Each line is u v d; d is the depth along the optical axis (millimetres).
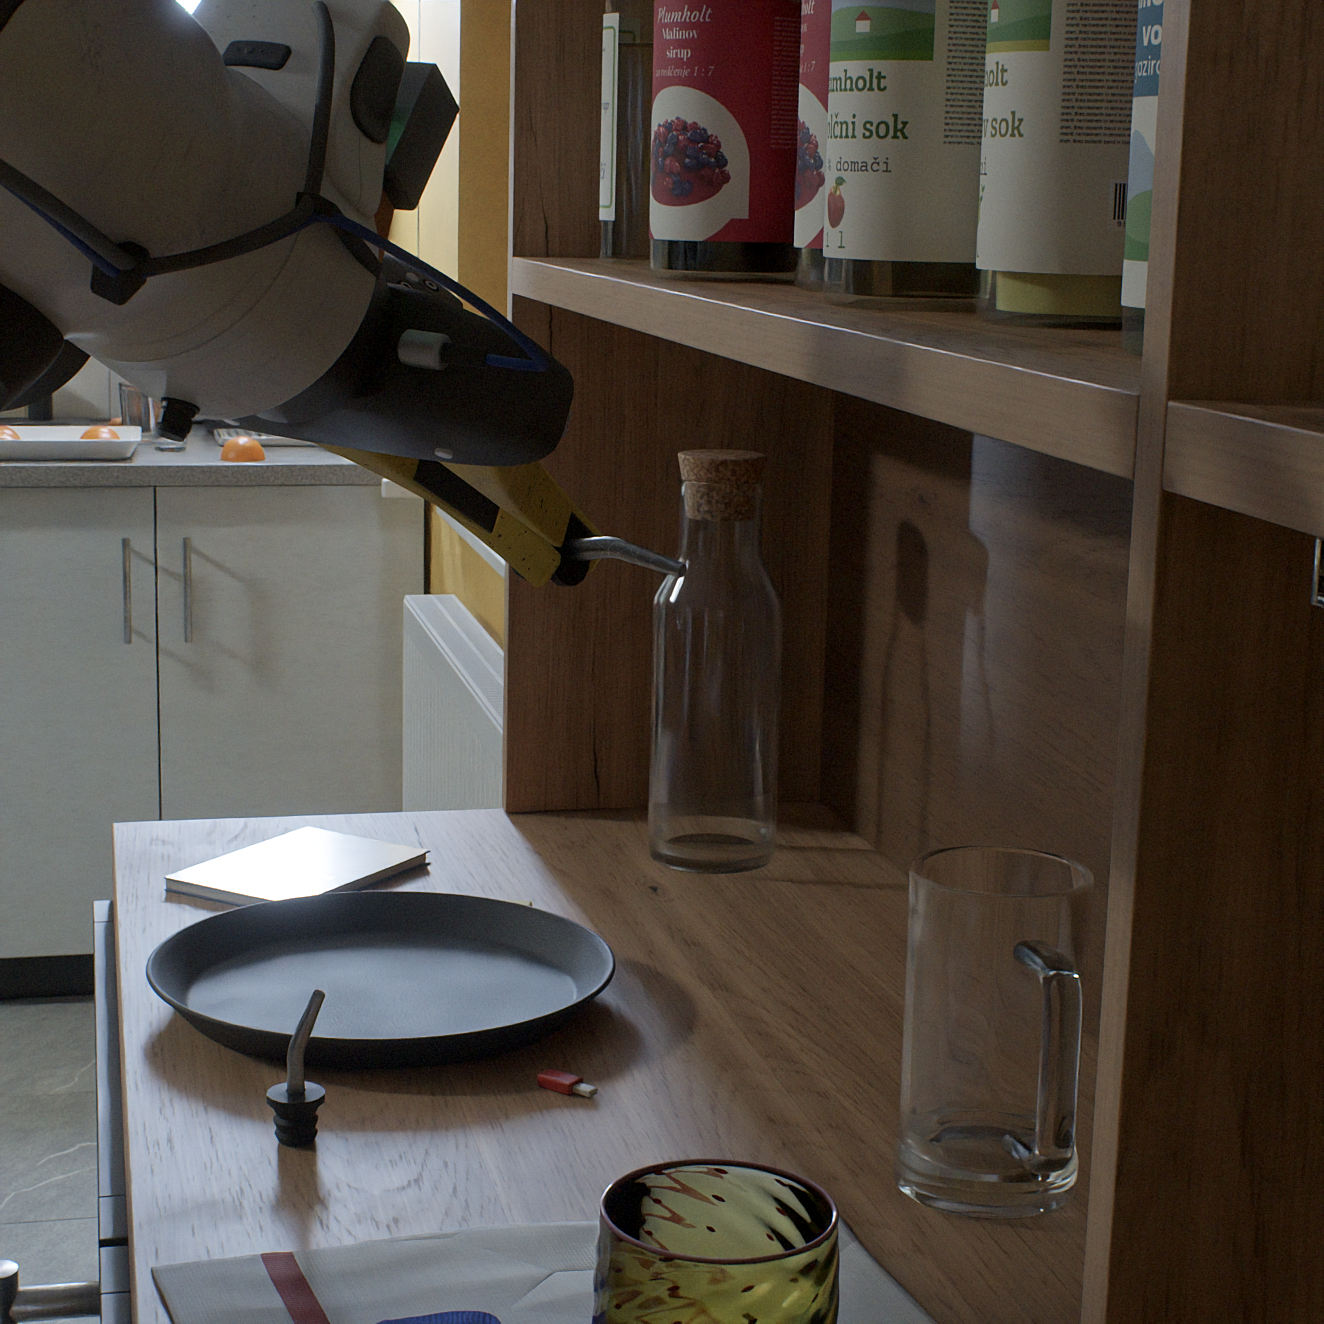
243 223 628
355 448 776
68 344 1080
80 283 604
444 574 3768
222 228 622
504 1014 1319
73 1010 3920
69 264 595
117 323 634
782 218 1328
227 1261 1017
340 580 3881
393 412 728
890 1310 988
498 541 932
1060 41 945
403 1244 1038
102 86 561
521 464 755
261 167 631
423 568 3909
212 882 1531
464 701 2895
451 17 3571
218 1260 1018
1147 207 804
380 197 692
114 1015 1449
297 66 682
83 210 579
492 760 2709
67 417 4205
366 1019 1306
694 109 1309
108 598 3802
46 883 3869
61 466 3706
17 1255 3033
